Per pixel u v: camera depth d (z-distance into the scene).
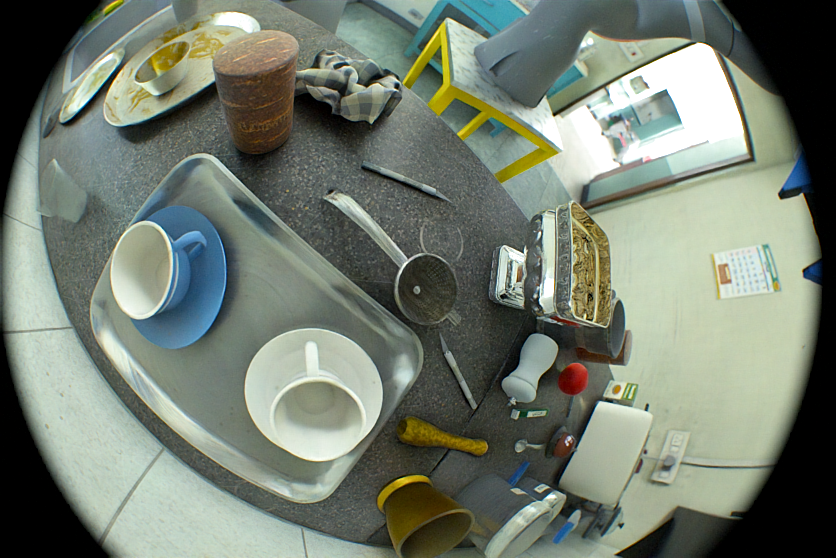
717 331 0.443
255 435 0.177
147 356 0.134
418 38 1.160
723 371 0.324
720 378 0.325
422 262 0.262
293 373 0.199
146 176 0.143
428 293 0.276
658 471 0.349
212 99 0.180
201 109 0.174
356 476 0.215
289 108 0.181
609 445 0.337
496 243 0.338
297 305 0.217
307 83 0.224
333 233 0.241
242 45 0.099
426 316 0.277
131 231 0.096
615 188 1.767
